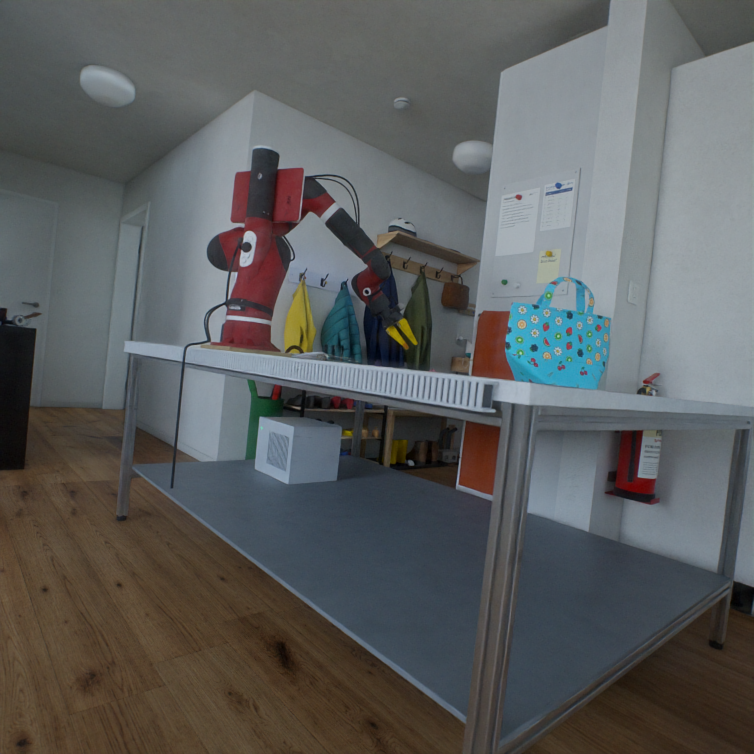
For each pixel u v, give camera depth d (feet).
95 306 17.399
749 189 6.249
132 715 3.309
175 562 5.771
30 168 15.823
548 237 7.373
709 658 4.831
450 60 8.748
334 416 12.513
